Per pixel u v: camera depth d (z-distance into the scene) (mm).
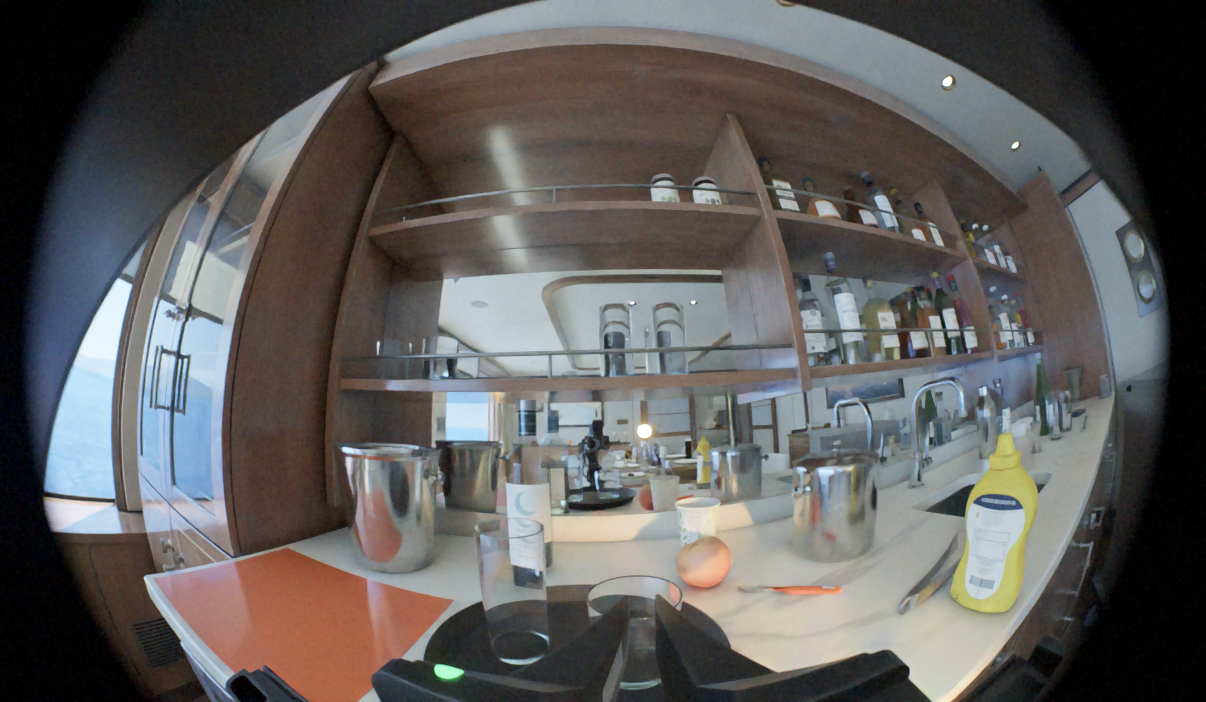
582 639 60
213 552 222
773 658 190
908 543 306
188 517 230
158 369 261
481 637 256
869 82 586
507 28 577
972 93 370
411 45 557
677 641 57
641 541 609
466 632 261
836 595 262
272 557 282
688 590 376
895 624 157
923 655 93
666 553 530
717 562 364
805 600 277
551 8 530
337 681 119
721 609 309
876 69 525
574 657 52
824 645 181
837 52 529
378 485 392
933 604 149
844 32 451
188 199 499
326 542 419
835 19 422
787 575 357
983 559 115
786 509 623
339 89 465
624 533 622
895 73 502
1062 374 436
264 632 126
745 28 549
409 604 300
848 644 166
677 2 505
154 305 348
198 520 233
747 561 440
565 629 288
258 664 80
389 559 378
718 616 294
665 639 63
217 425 281
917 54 386
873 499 355
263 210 376
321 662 133
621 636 68
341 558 377
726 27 559
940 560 206
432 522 468
